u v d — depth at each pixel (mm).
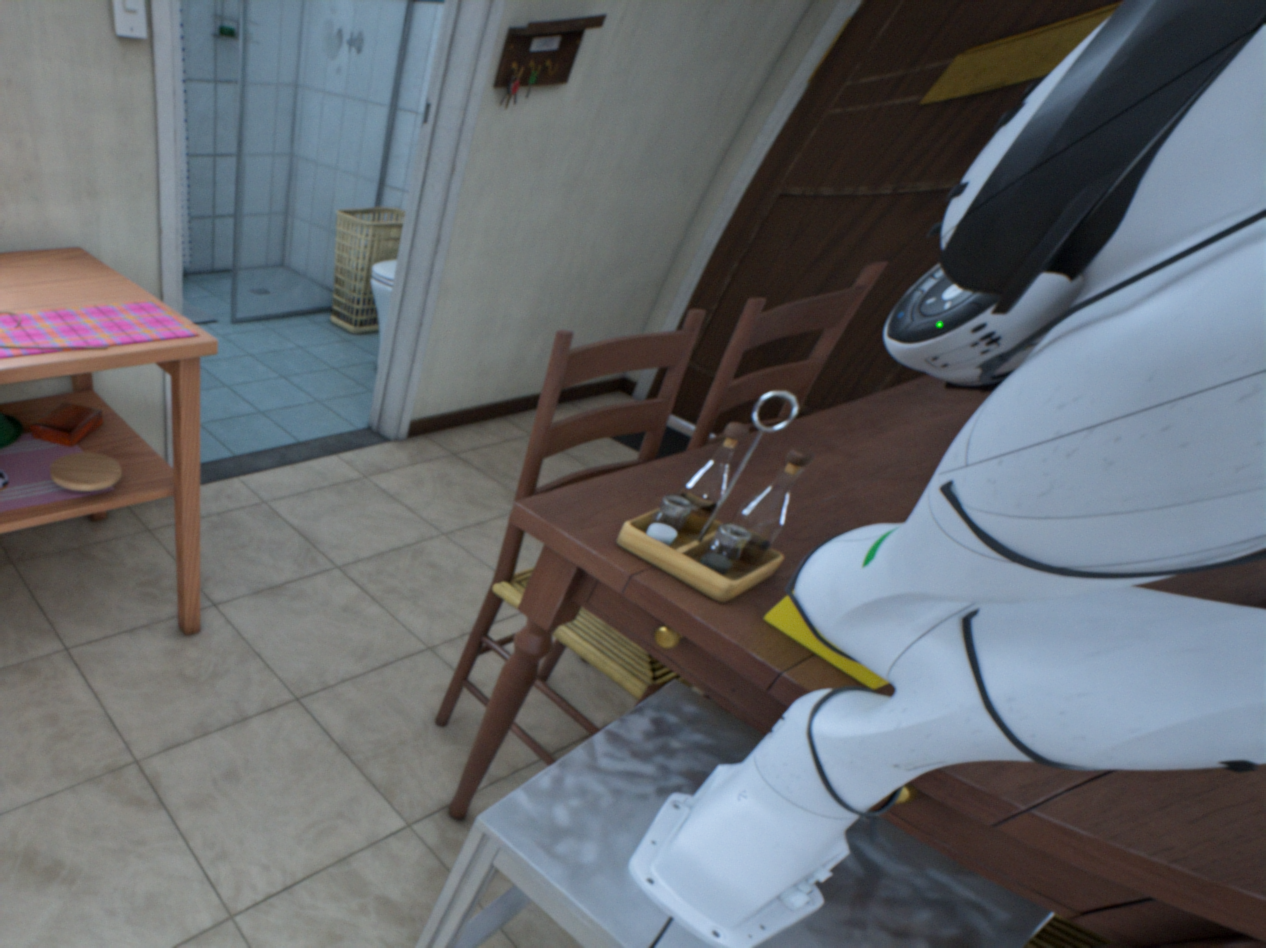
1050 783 713
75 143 1722
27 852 1436
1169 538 465
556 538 1011
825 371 2794
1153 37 414
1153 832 680
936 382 1496
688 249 3047
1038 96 440
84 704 1740
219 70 3824
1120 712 534
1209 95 410
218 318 3852
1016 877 774
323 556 2283
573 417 1292
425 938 1073
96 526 2313
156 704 1756
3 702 1726
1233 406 412
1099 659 538
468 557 2332
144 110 1754
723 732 996
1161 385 412
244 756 1654
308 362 3479
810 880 807
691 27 2468
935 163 2524
